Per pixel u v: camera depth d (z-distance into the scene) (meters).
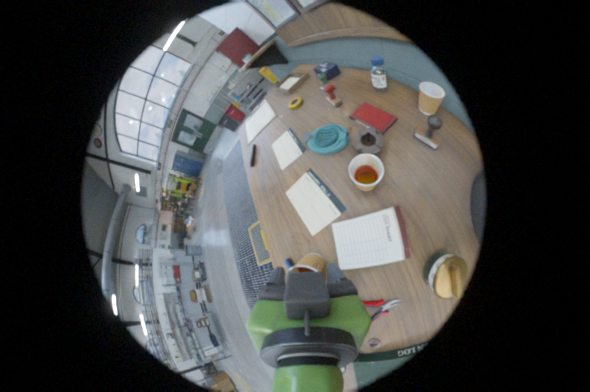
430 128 0.096
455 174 0.083
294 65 0.583
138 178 4.230
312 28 0.168
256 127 0.568
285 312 0.061
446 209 0.096
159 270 3.044
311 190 0.297
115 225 2.601
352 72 0.257
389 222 0.168
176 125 3.721
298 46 0.343
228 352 1.724
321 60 0.358
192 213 5.649
